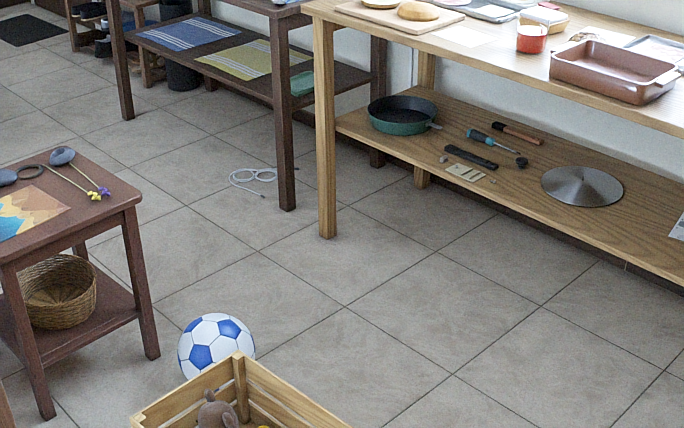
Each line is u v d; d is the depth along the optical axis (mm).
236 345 2154
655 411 2149
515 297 2615
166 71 4141
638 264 2025
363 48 3305
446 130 2685
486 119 2760
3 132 3760
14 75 4415
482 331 2469
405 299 2615
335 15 2416
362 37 3285
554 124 2741
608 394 2214
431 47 2181
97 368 2330
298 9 2719
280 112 2884
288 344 2427
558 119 2721
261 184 3286
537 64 2045
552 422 2129
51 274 2424
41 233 1928
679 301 2575
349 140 3576
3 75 4421
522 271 2741
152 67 4264
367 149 3508
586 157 2510
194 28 3717
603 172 2409
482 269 2754
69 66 4514
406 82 3195
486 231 2963
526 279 2700
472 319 2520
